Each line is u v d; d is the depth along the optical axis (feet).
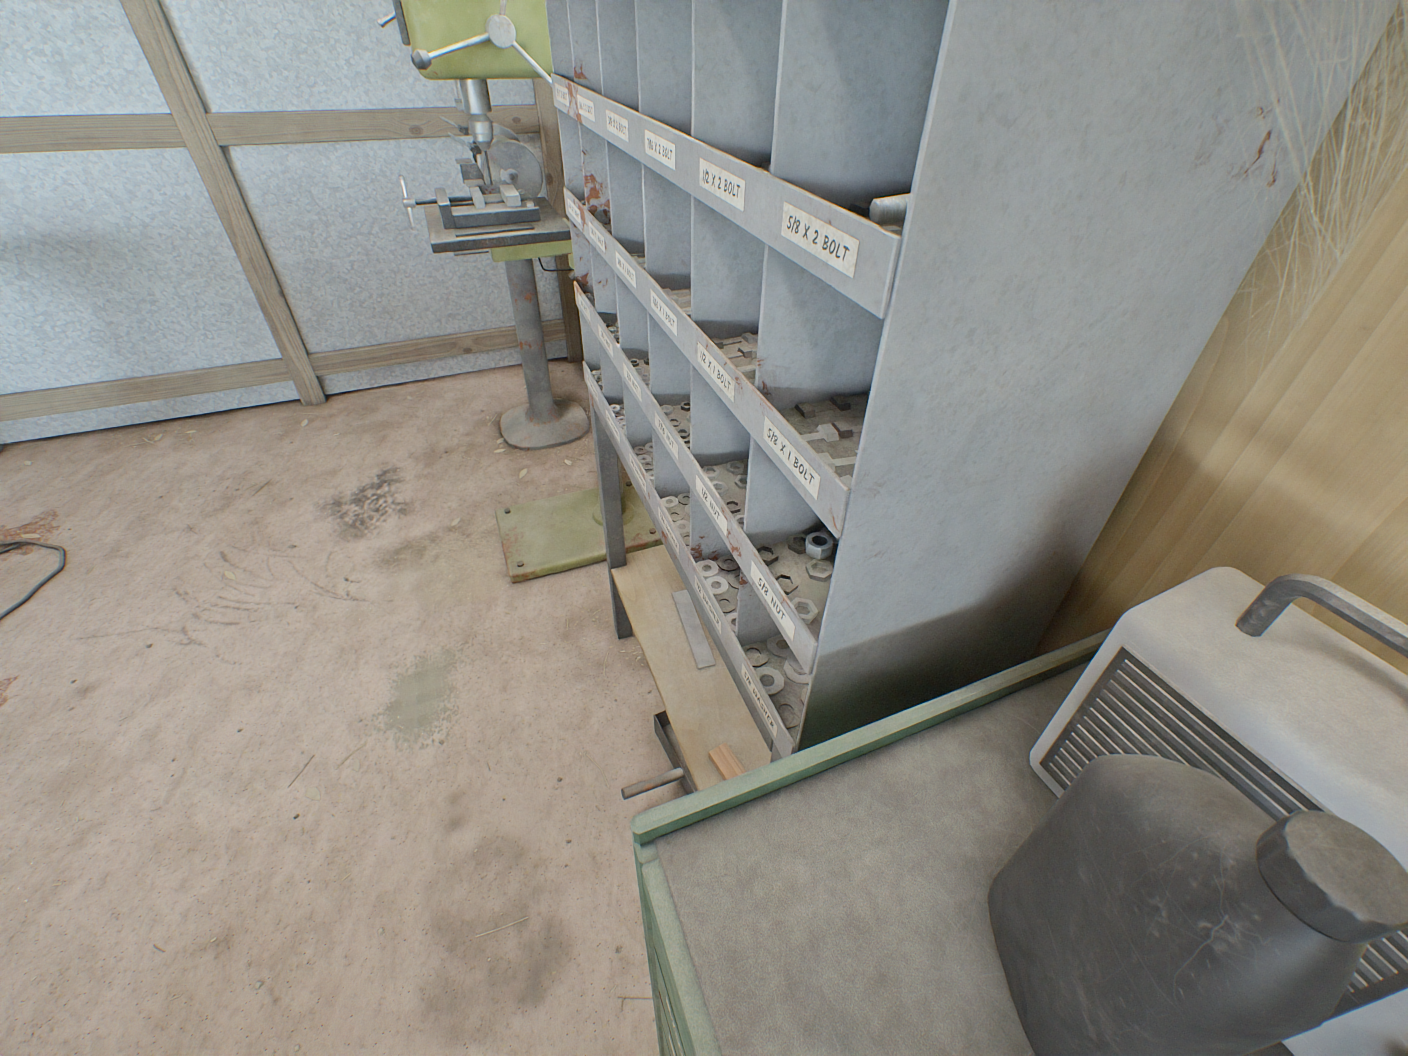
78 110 6.162
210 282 7.378
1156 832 0.781
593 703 5.035
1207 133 1.086
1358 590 1.378
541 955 3.699
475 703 5.010
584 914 3.870
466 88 3.965
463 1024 3.446
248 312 7.704
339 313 8.094
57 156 6.297
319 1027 3.428
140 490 7.025
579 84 2.660
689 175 1.696
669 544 2.934
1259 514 1.525
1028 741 1.487
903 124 1.356
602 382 3.572
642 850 1.298
